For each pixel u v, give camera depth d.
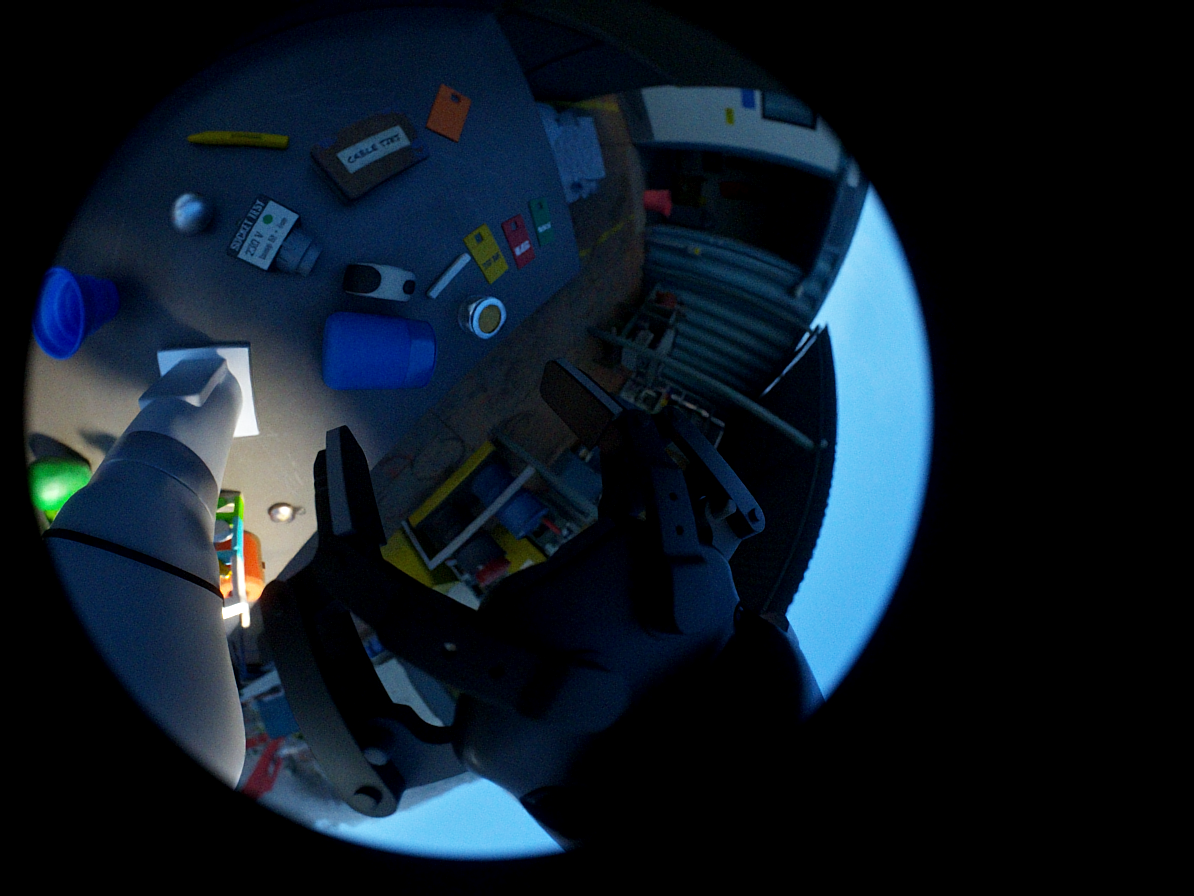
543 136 0.225
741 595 0.701
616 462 0.078
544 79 0.340
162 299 0.088
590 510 1.342
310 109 0.077
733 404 2.597
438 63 0.088
